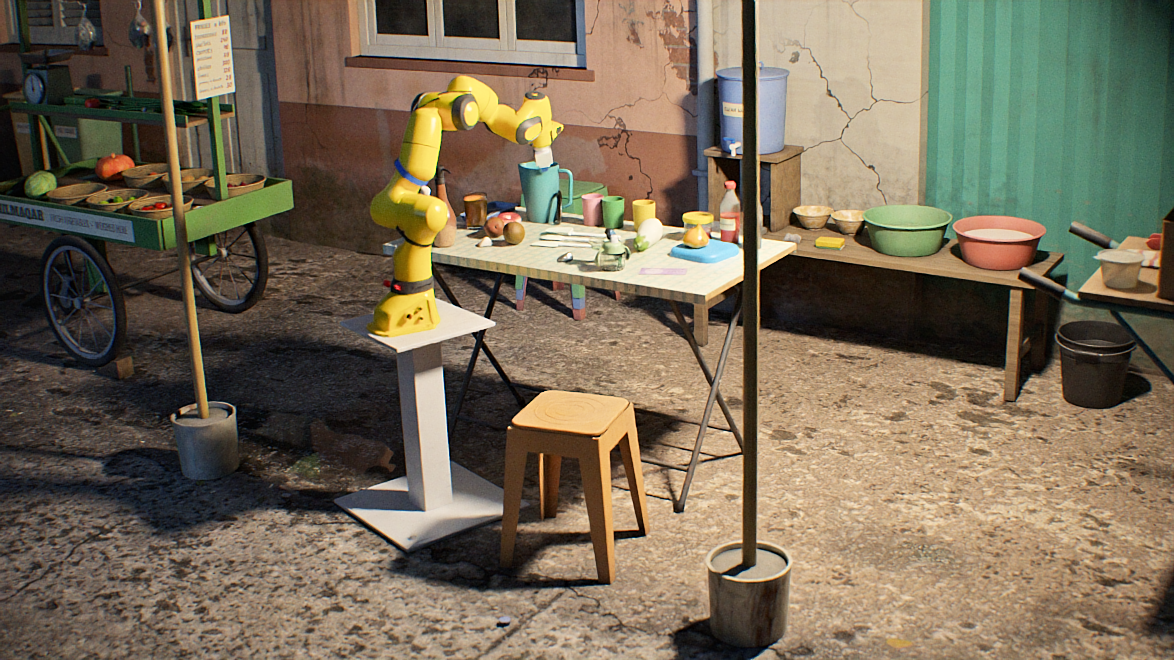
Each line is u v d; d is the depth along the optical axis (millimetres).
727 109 5499
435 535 4156
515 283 6189
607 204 4636
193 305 4495
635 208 4583
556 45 6308
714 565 3583
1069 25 5053
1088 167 5166
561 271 4215
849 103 5543
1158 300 3417
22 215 5732
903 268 5104
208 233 5454
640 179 6175
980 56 5276
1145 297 3443
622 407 3957
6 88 8577
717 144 5922
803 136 5694
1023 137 5259
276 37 7141
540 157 4607
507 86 6429
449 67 6572
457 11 6572
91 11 8028
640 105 6073
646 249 4417
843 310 5810
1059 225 5292
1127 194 5095
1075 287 5316
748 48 3152
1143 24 4887
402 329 4096
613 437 3885
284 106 7238
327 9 6898
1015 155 5298
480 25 6522
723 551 3651
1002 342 5546
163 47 4230
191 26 5233
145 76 7792
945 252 5229
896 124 5459
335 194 7209
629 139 6147
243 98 7494
